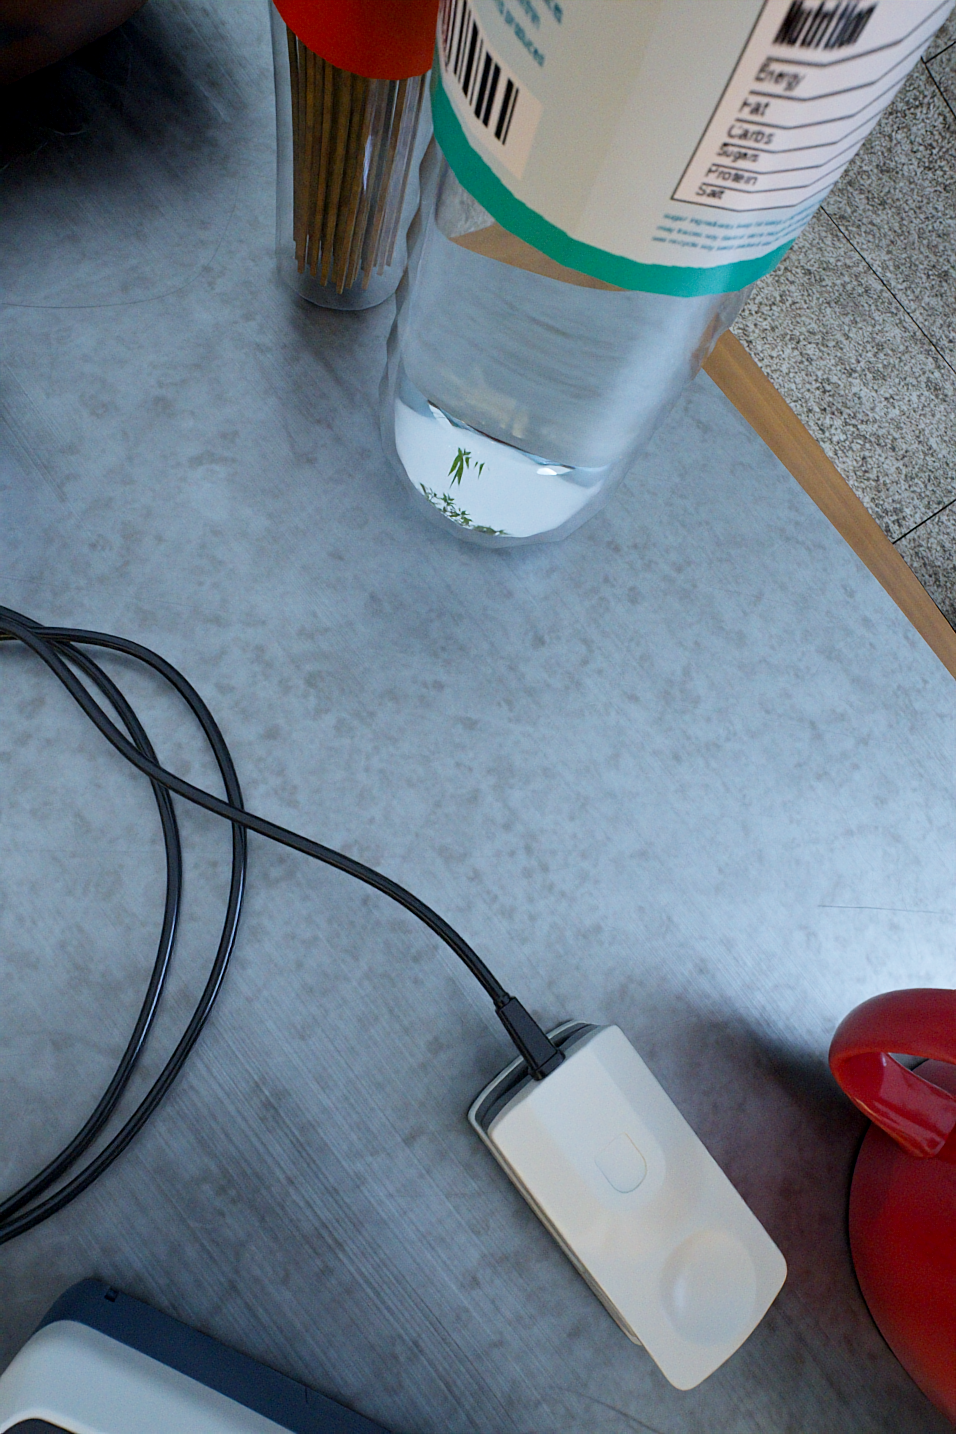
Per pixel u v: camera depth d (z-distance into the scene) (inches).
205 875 6.75
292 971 6.71
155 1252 5.94
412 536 8.02
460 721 7.62
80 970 6.34
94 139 8.41
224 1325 5.91
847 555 9.26
